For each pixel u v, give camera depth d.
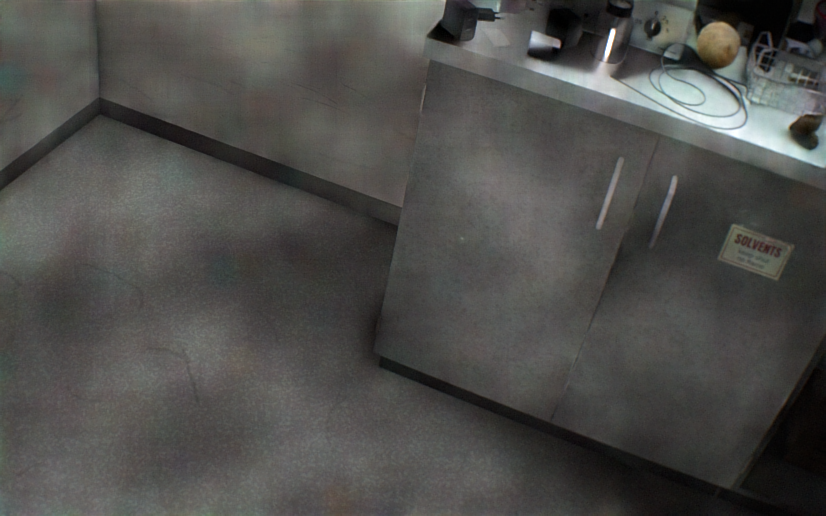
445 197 1.667
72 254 2.305
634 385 1.649
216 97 2.573
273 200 2.533
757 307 1.449
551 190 1.552
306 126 2.468
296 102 2.447
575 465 1.835
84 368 2.001
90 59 2.692
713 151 1.349
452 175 1.638
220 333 2.116
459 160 1.616
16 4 2.308
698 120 1.352
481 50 1.487
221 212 2.478
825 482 1.653
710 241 1.442
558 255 1.604
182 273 2.274
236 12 2.405
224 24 2.442
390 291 1.837
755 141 1.313
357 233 2.437
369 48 2.261
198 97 2.605
